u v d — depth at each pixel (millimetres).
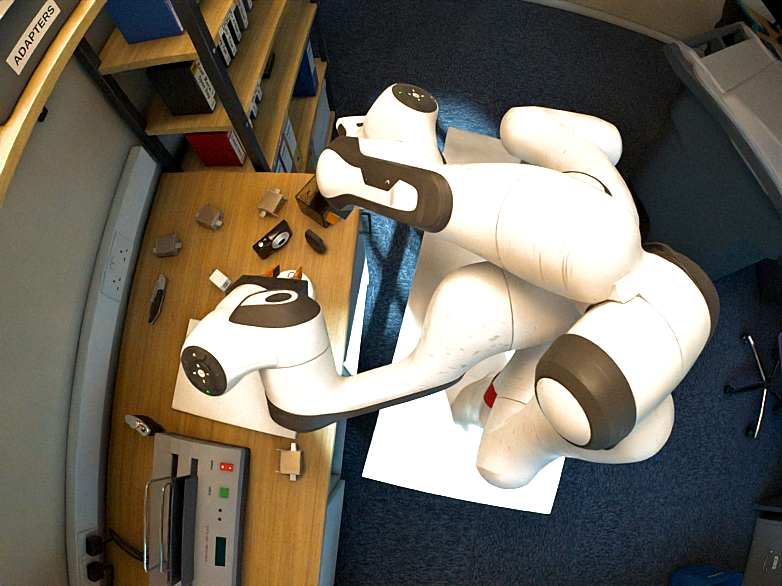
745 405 1680
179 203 1081
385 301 1902
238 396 943
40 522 661
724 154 1038
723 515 1552
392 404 547
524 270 375
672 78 2174
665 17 2040
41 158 643
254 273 1025
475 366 1000
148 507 905
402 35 2266
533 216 346
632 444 360
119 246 922
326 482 910
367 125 617
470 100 2131
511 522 1659
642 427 355
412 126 565
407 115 561
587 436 306
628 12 2144
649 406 298
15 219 604
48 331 735
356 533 1683
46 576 638
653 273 325
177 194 1088
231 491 833
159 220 1073
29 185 625
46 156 656
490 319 474
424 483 945
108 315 910
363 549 1665
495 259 413
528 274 375
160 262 1045
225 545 802
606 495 1653
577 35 2256
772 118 827
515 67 2184
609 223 304
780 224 922
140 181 976
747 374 1717
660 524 1589
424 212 429
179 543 754
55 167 691
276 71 1267
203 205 1075
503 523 1660
